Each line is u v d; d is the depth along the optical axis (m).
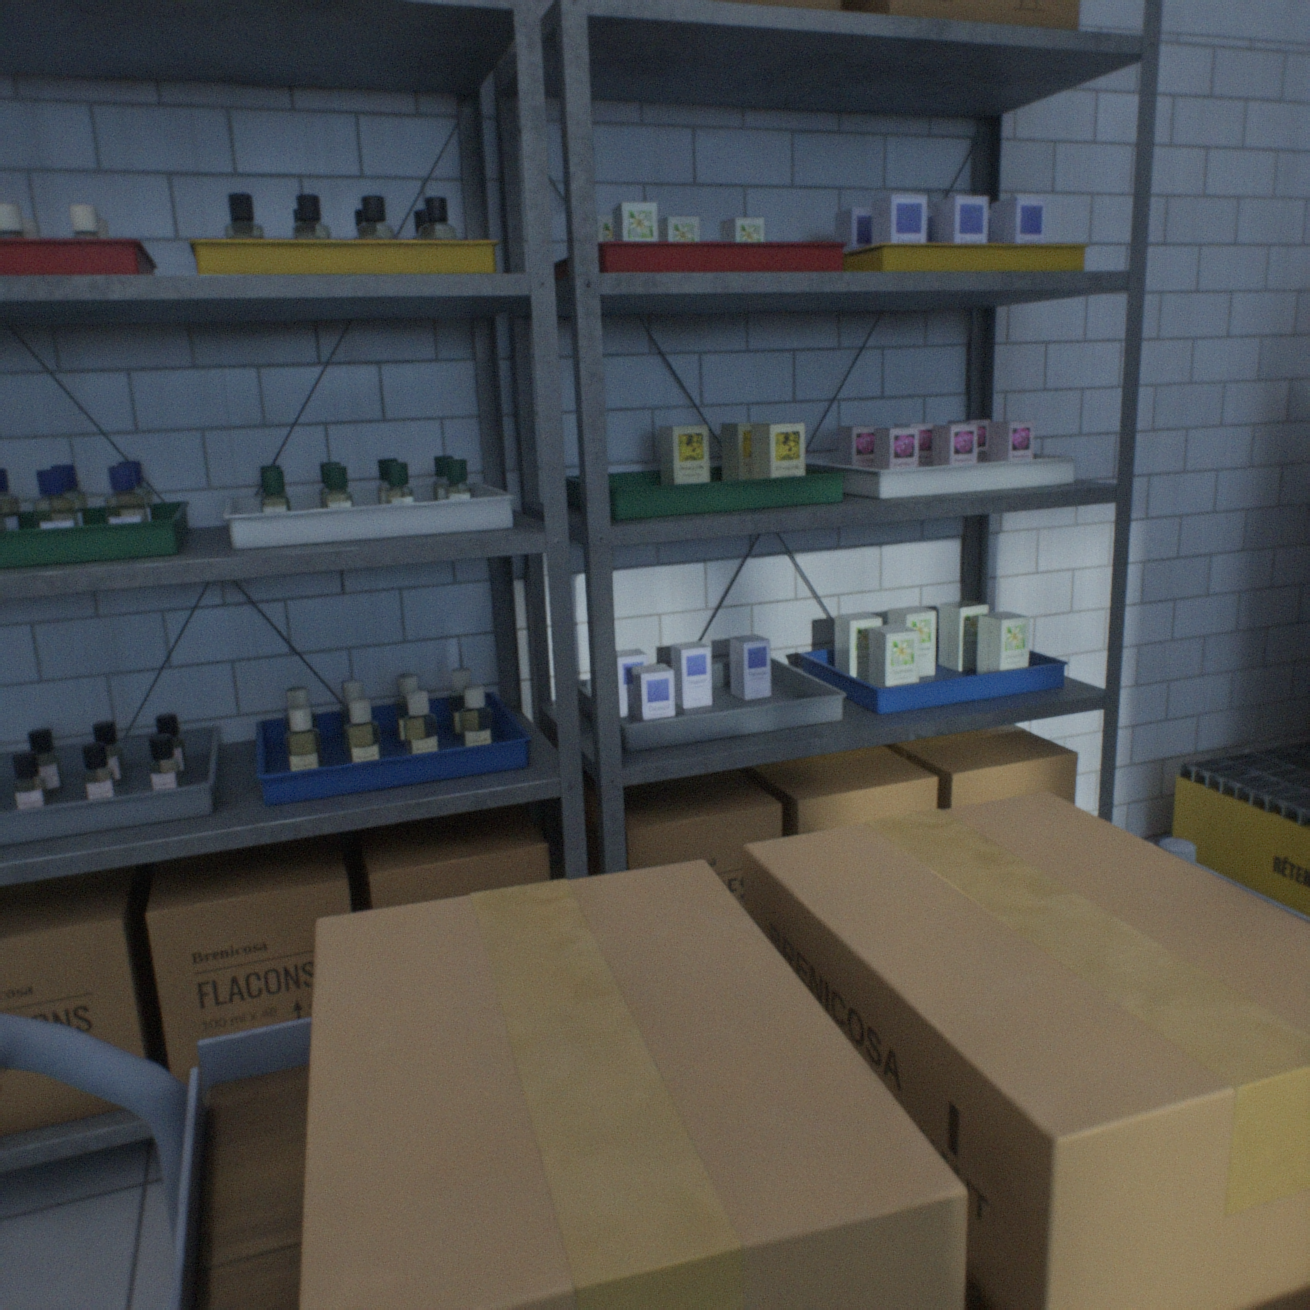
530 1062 0.394
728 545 2.213
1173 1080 0.371
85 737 1.886
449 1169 0.342
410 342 1.931
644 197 2.017
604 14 1.493
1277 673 2.790
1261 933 0.464
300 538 1.564
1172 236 2.416
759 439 1.860
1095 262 2.364
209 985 1.621
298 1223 0.499
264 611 1.942
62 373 1.765
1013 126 2.234
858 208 1.937
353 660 2.011
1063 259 1.886
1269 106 2.431
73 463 1.796
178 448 1.842
